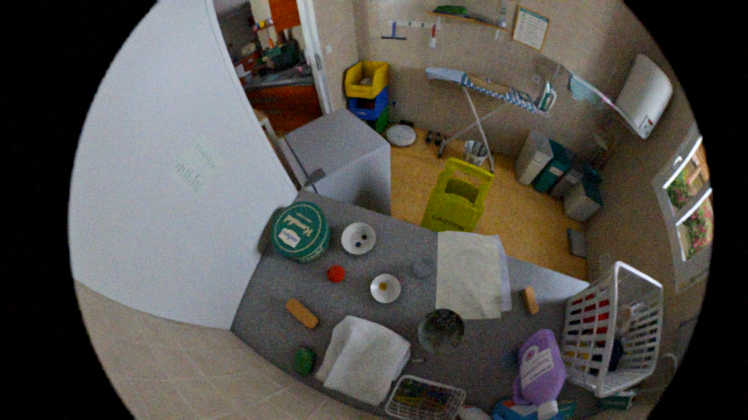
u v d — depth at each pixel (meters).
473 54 1.271
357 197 1.111
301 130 1.019
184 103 0.206
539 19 0.663
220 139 0.347
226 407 0.163
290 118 1.973
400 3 1.011
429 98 1.880
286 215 0.625
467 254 0.632
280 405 0.277
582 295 0.445
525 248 1.570
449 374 0.463
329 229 0.658
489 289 0.576
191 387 0.139
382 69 1.593
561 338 0.468
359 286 0.594
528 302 0.517
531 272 0.593
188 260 0.333
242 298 0.560
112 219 0.100
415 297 0.577
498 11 0.795
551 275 0.582
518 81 1.296
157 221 0.228
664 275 0.371
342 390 0.437
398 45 1.431
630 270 0.299
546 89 1.034
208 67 0.213
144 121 0.127
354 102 1.927
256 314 0.539
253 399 0.241
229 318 0.504
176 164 0.247
